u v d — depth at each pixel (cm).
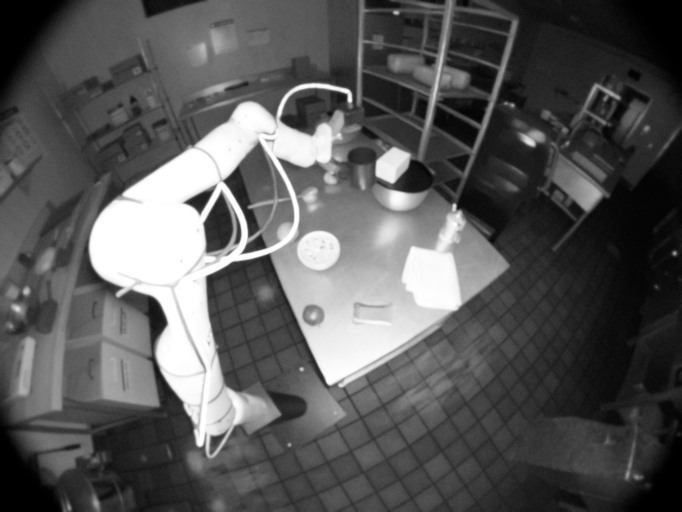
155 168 240.0
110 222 13.6
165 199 21.9
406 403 123.0
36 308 52.3
